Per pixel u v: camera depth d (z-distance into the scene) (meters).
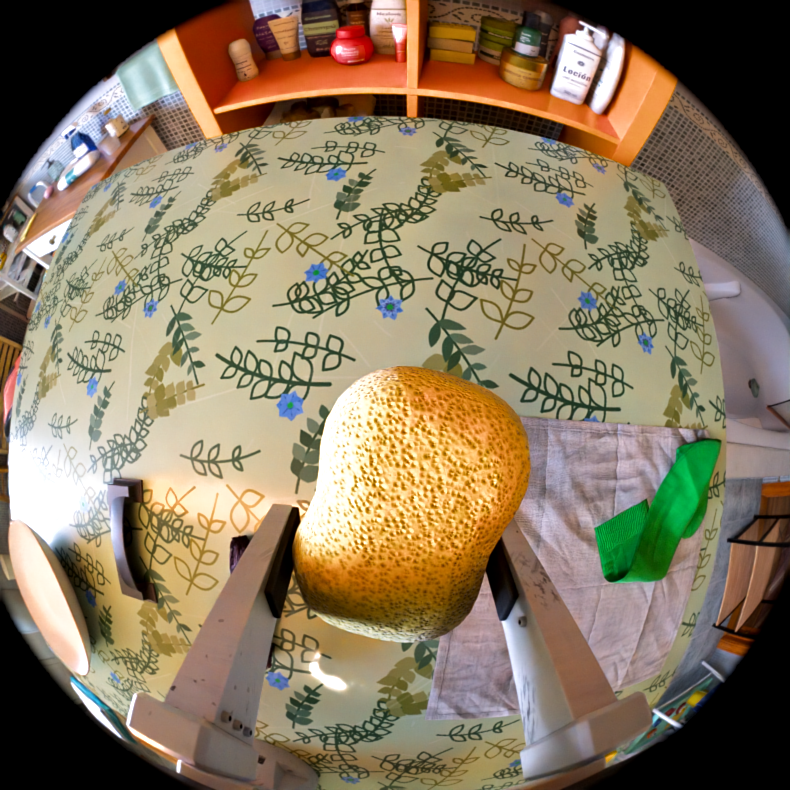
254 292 0.275
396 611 0.070
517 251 0.276
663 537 0.224
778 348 0.854
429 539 0.069
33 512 0.244
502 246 0.277
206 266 0.283
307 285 0.275
